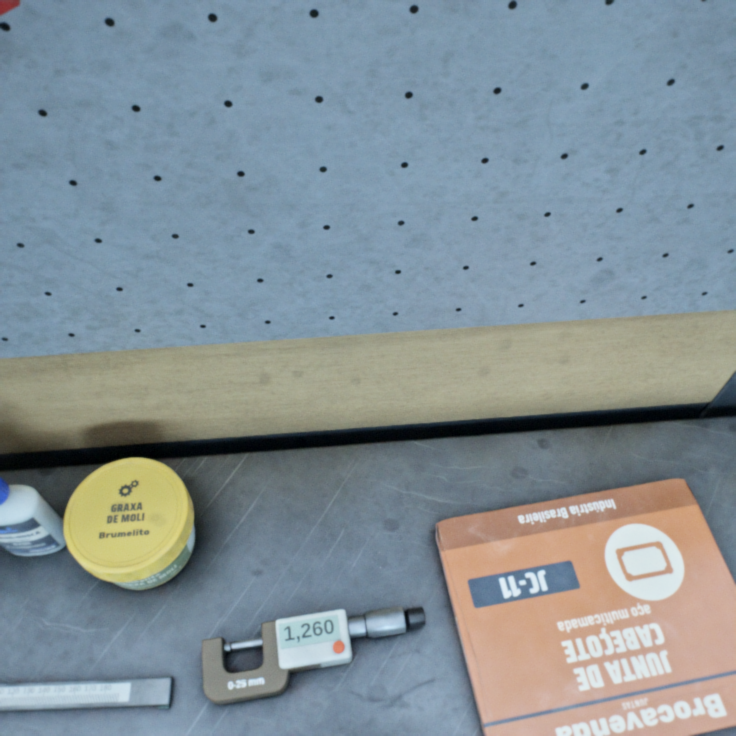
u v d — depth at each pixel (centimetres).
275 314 42.8
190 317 42.3
